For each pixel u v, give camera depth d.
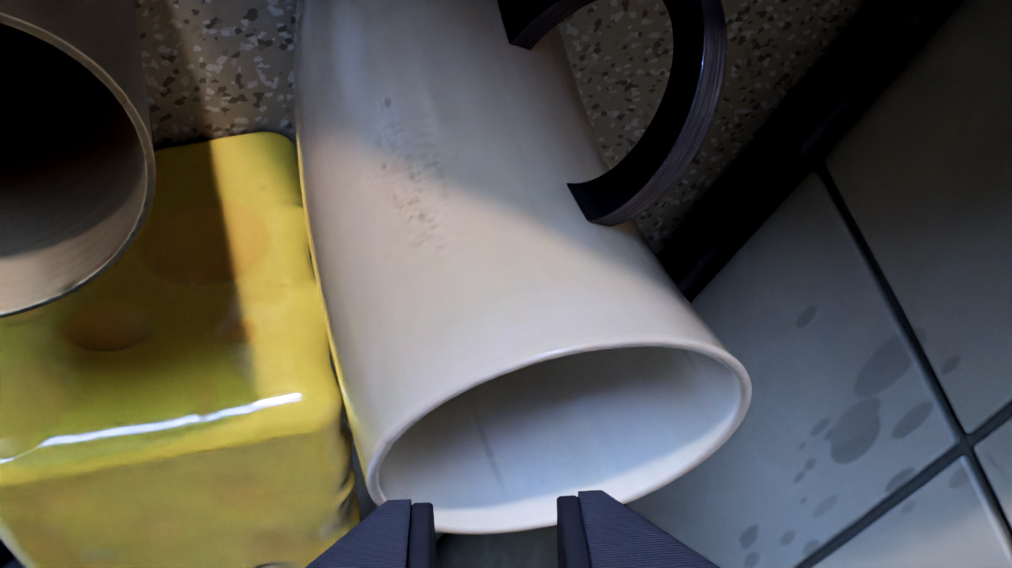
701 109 0.203
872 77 0.349
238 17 0.301
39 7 0.159
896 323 0.341
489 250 0.212
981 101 0.320
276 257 0.305
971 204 0.320
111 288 0.297
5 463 0.268
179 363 0.284
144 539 0.310
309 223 0.256
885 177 0.350
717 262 0.410
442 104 0.240
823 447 0.361
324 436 0.289
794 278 0.381
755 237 0.400
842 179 0.366
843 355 0.358
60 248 0.207
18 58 0.237
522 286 0.204
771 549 0.375
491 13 0.260
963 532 0.309
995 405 0.305
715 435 0.236
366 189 0.235
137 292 0.297
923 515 0.323
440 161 0.230
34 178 0.218
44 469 0.271
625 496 0.252
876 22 0.346
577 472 0.260
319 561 0.095
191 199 0.317
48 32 0.157
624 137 0.378
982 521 0.304
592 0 0.240
